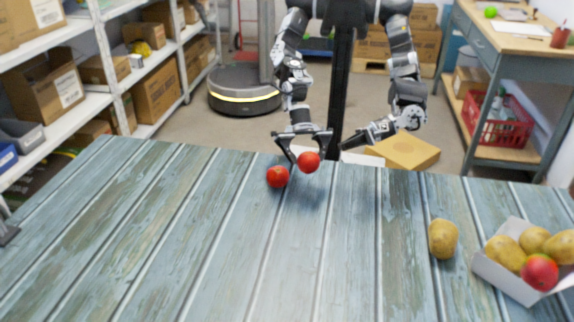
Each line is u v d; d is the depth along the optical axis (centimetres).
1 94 195.7
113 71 215.2
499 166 226.2
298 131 102.0
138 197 103.8
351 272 83.6
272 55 116.5
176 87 302.8
